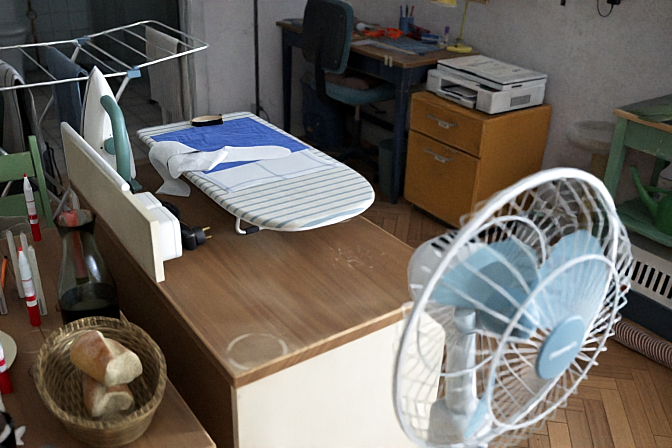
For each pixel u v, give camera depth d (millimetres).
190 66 3666
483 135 2777
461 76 2952
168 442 930
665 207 2287
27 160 1816
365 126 4203
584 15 2764
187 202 1376
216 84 3783
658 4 2494
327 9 3256
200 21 3560
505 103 2806
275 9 3813
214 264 1157
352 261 1182
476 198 2916
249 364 920
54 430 942
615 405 2097
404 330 660
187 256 1179
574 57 2853
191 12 3512
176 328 1090
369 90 3447
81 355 954
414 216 3268
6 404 984
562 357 736
